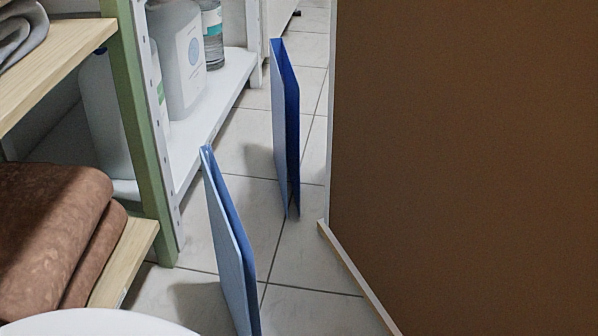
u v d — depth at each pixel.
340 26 0.739
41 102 1.094
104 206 0.734
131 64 0.683
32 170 0.737
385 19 0.618
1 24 0.507
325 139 1.287
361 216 0.840
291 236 1.007
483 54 0.467
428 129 0.593
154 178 0.809
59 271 0.593
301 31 1.878
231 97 1.224
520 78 0.427
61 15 1.123
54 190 0.700
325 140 1.283
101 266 0.724
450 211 0.590
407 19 0.573
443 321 0.662
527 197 0.456
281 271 0.932
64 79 1.182
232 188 1.126
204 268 0.934
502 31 0.433
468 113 0.513
